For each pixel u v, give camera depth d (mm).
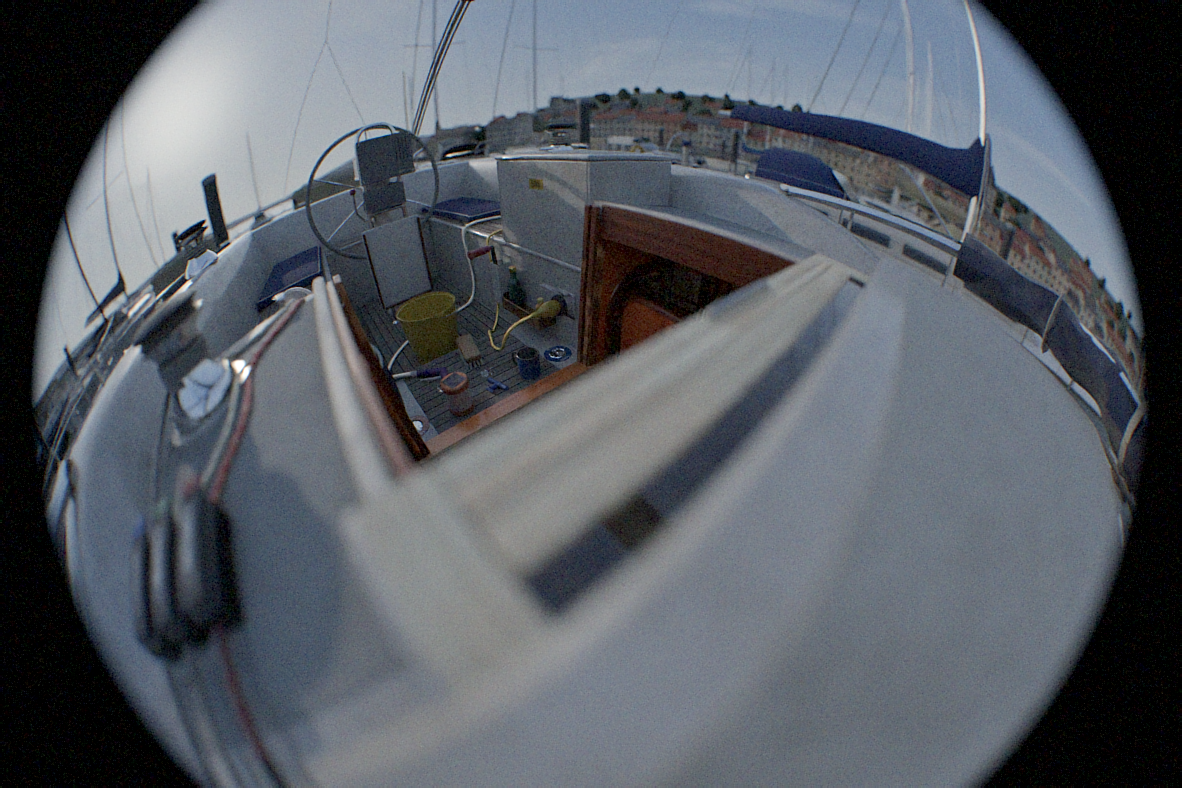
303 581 168
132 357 219
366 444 237
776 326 329
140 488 158
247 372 352
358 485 212
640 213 830
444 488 187
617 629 93
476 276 1818
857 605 86
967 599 69
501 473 195
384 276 1562
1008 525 85
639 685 79
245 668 103
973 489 111
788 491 130
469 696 79
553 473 196
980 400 169
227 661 89
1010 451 124
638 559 196
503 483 190
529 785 52
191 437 259
